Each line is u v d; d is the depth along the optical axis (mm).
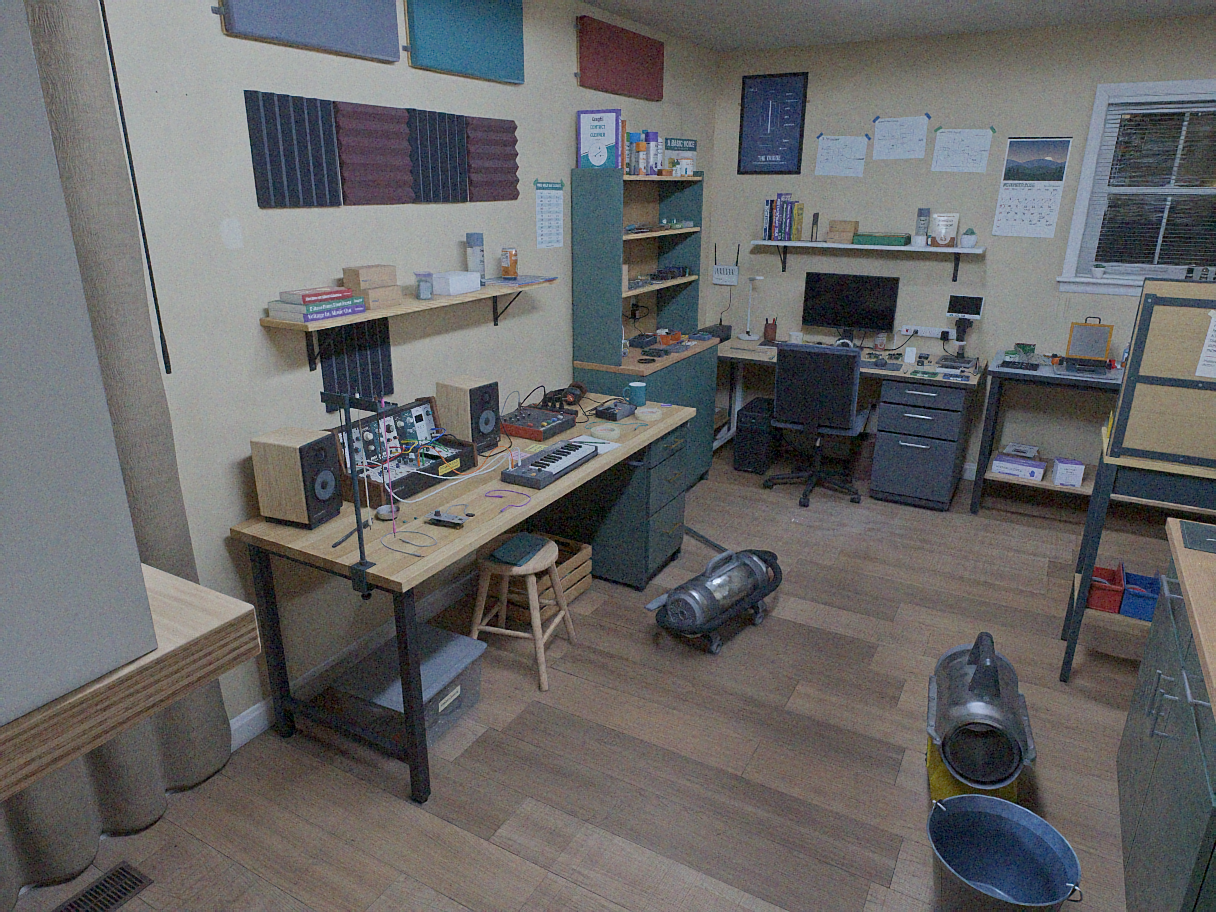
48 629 222
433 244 2906
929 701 2340
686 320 4510
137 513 2024
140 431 1981
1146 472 2522
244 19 2076
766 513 4265
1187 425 2419
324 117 2383
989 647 2250
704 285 5199
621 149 3564
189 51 2014
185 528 2164
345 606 2814
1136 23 3800
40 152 201
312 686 2719
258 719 2538
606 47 3614
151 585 291
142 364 1949
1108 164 4101
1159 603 2105
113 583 236
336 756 2453
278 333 2384
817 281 4712
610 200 3537
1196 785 1462
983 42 4121
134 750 2089
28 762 219
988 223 4343
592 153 3541
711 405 4537
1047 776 2380
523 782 2350
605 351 3772
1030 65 4051
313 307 2256
